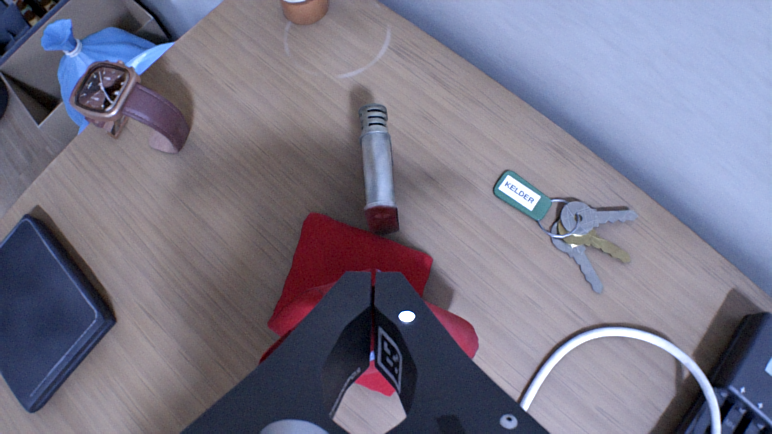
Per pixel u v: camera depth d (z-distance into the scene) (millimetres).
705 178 288
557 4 272
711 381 270
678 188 316
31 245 308
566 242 309
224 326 305
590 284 304
